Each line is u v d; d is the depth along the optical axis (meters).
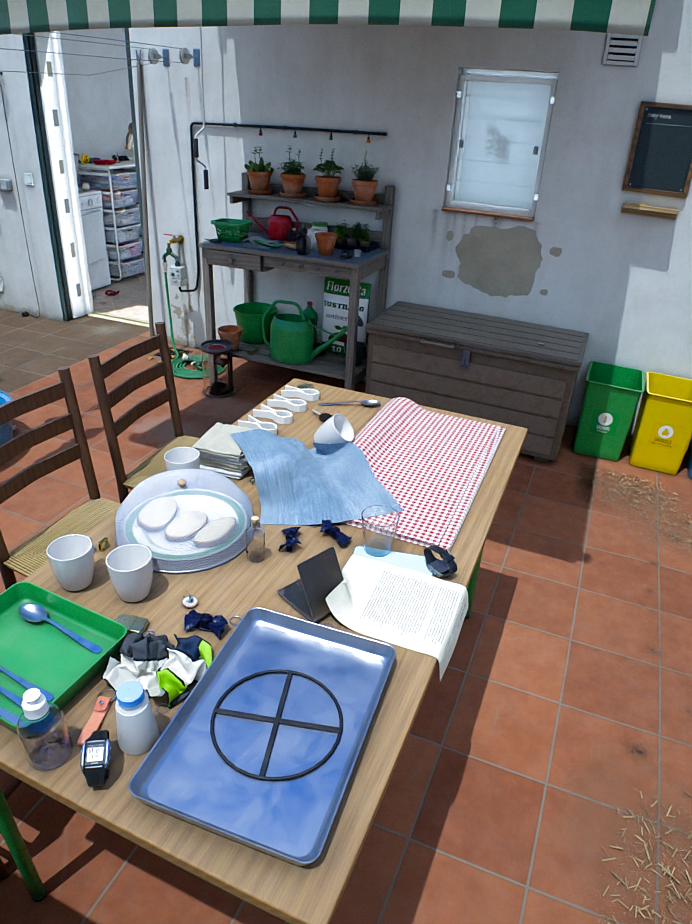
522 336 3.222
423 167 3.361
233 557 1.315
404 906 1.406
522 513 2.851
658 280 3.151
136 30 3.630
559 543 2.664
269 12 1.558
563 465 3.257
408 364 3.304
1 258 4.890
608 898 1.430
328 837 0.820
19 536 2.529
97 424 3.412
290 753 0.923
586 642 2.166
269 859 0.790
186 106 3.727
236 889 0.759
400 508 1.492
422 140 3.300
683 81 2.734
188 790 0.863
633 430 3.477
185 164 3.904
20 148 4.345
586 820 1.602
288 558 1.328
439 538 1.394
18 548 1.769
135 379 2.127
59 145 4.420
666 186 2.941
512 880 1.464
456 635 1.208
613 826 1.588
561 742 1.810
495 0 1.361
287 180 3.512
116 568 1.198
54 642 1.085
